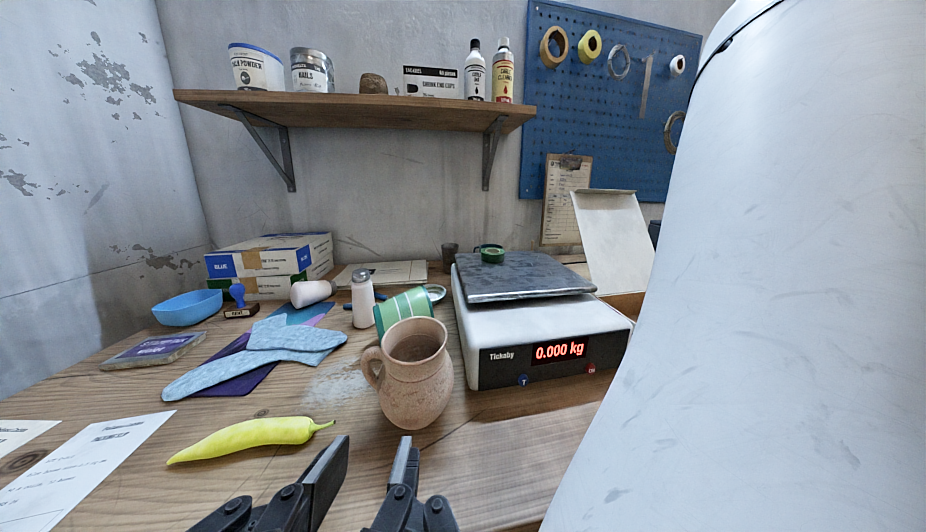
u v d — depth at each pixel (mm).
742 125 102
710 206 102
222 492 201
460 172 833
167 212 611
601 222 539
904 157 66
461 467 230
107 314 483
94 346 461
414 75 575
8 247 359
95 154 468
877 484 51
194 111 649
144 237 557
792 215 78
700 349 84
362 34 682
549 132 834
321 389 315
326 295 558
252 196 732
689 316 93
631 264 514
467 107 568
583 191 552
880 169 68
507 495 207
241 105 505
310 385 322
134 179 537
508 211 899
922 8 75
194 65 624
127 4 519
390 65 715
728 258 88
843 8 87
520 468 229
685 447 74
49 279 403
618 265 507
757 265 80
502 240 924
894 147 68
